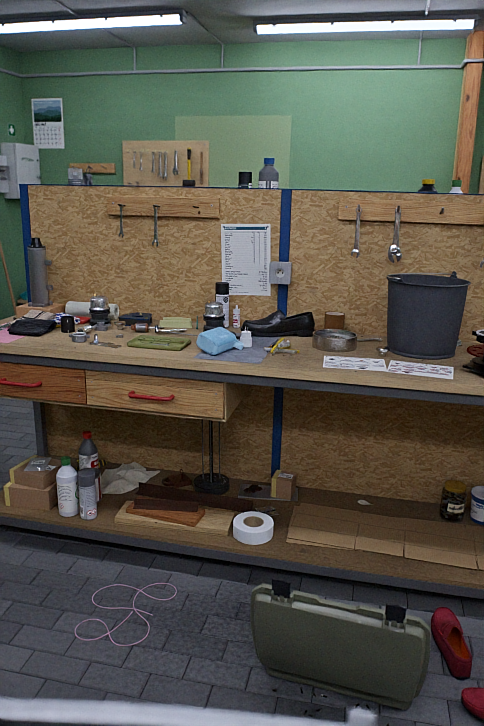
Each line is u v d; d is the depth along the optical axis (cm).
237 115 487.9
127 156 515.8
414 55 447.1
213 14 396.1
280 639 163.0
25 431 362.8
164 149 507.1
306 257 243.5
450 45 439.8
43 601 214.0
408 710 170.7
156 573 231.0
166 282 259.9
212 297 257.1
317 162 484.1
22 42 479.6
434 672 185.3
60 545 247.4
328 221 237.6
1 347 217.1
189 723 53.0
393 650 150.9
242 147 494.0
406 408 251.3
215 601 215.9
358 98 464.1
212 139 497.7
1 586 220.5
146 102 501.4
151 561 238.7
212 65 481.5
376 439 258.0
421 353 210.0
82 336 222.2
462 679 181.4
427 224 229.6
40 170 539.0
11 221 527.0
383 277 238.8
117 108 508.2
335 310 246.7
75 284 269.9
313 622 155.0
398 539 227.7
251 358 205.9
